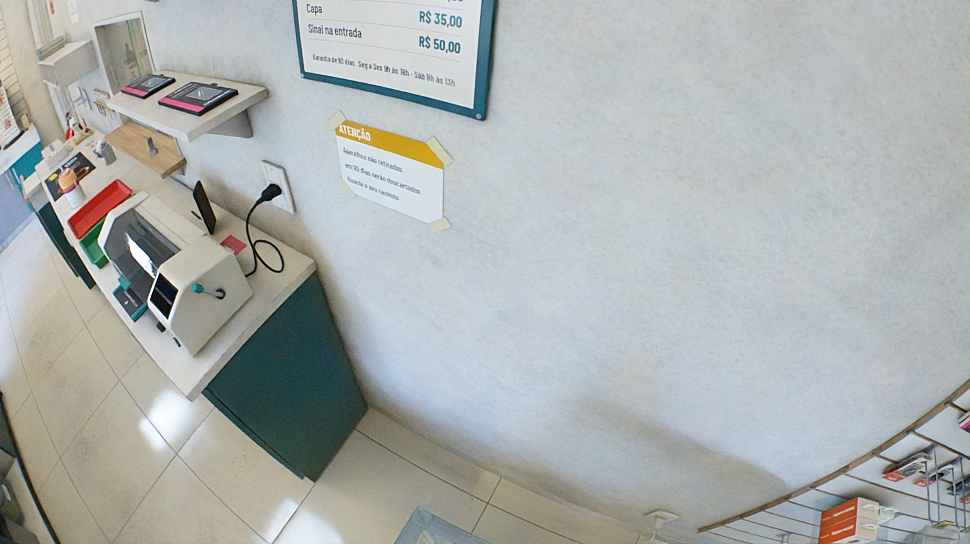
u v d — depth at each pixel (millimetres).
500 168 519
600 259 541
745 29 278
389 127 557
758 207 383
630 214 474
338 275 927
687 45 317
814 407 510
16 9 1126
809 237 368
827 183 321
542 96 426
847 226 333
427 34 422
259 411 898
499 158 510
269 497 1243
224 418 1425
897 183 270
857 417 471
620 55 356
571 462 1038
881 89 231
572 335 673
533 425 976
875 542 643
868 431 473
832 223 342
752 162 357
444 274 725
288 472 1328
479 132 497
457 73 442
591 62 375
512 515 1324
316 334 1044
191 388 659
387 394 1343
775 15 254
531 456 1132
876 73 226
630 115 394
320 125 618
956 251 251
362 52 475
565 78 400
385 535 1225
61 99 1799
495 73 432
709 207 415
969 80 154
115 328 1596
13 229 1827
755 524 828
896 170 264
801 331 445
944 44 157
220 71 643
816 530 725
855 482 539
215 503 1170
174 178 1125
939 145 215
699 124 363
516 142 482
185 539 1029
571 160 464
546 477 1210
